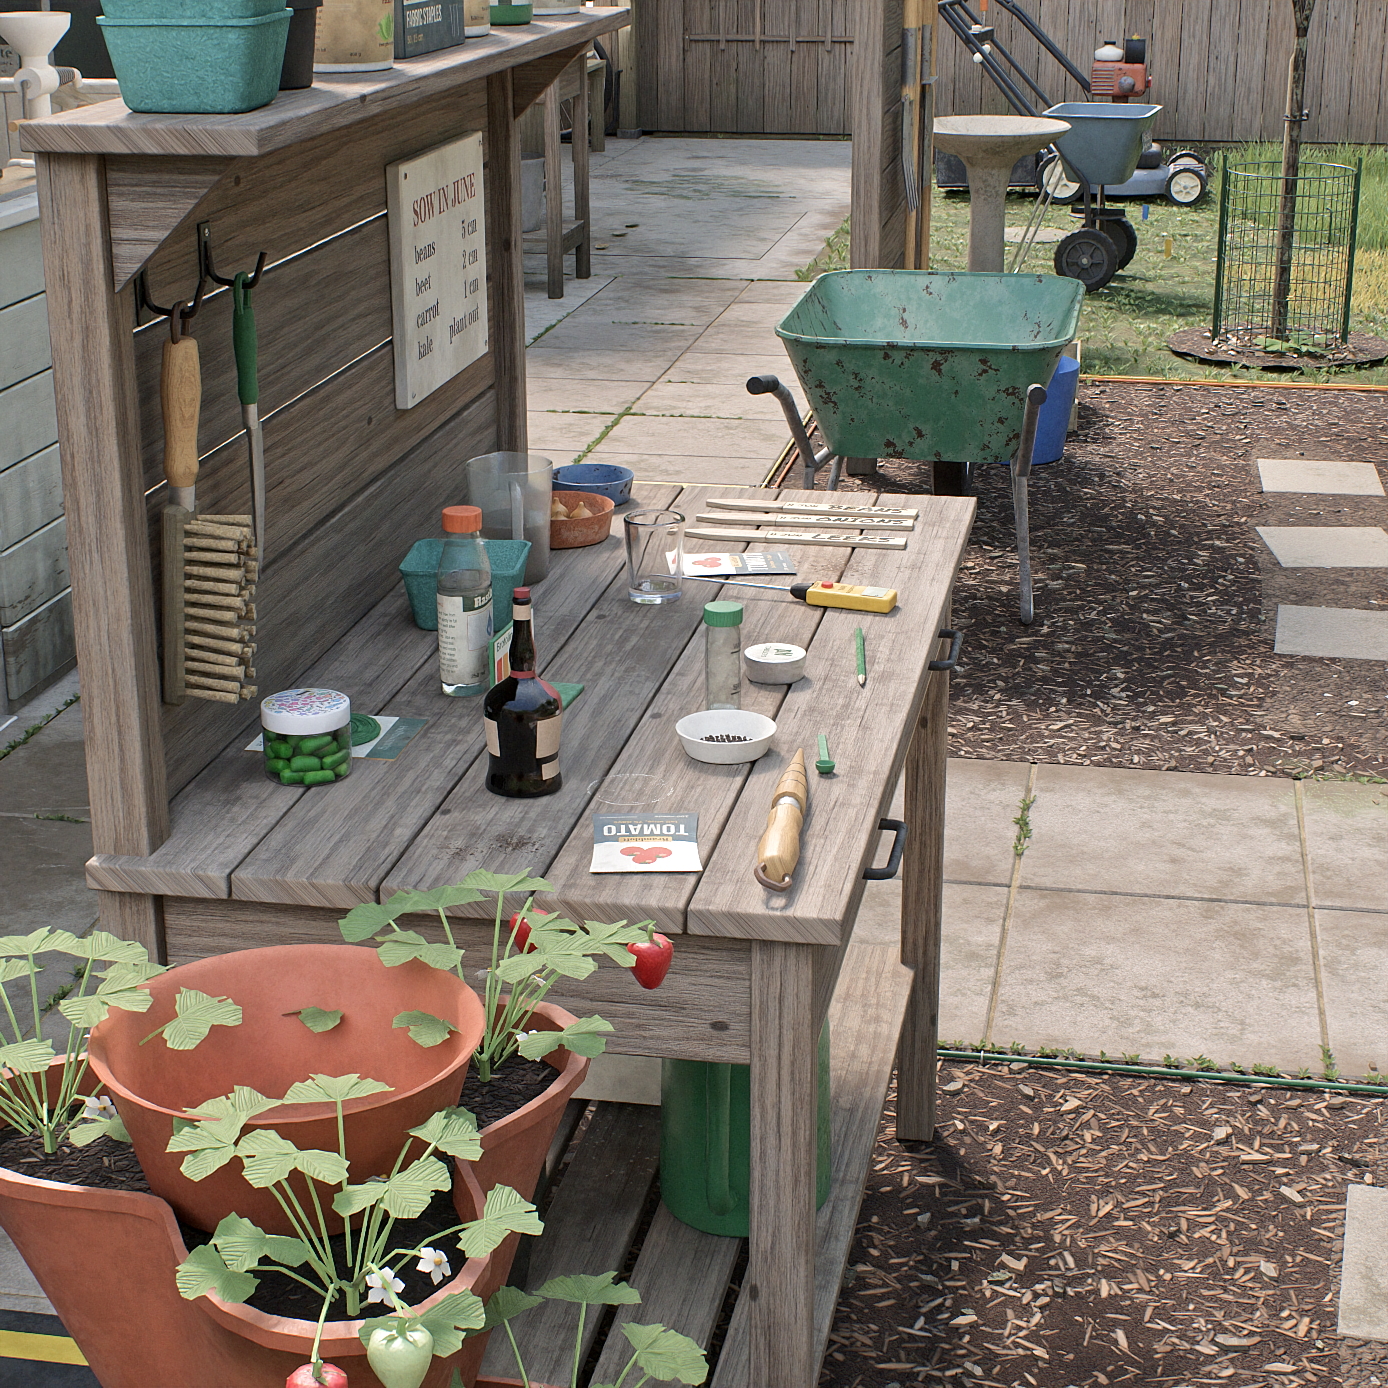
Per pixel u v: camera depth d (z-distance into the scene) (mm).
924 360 4889
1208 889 3820
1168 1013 3420
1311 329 7946
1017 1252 2850
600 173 11791
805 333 5247
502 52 2258
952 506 2843
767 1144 1859
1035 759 4359
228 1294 1213
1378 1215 2919
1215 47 12536
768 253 9551
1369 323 8172
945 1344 2678
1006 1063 3287
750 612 2461
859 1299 2761
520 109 2788
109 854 1885
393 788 2013
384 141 2422
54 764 4350
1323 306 7801
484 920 1861
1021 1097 3198
